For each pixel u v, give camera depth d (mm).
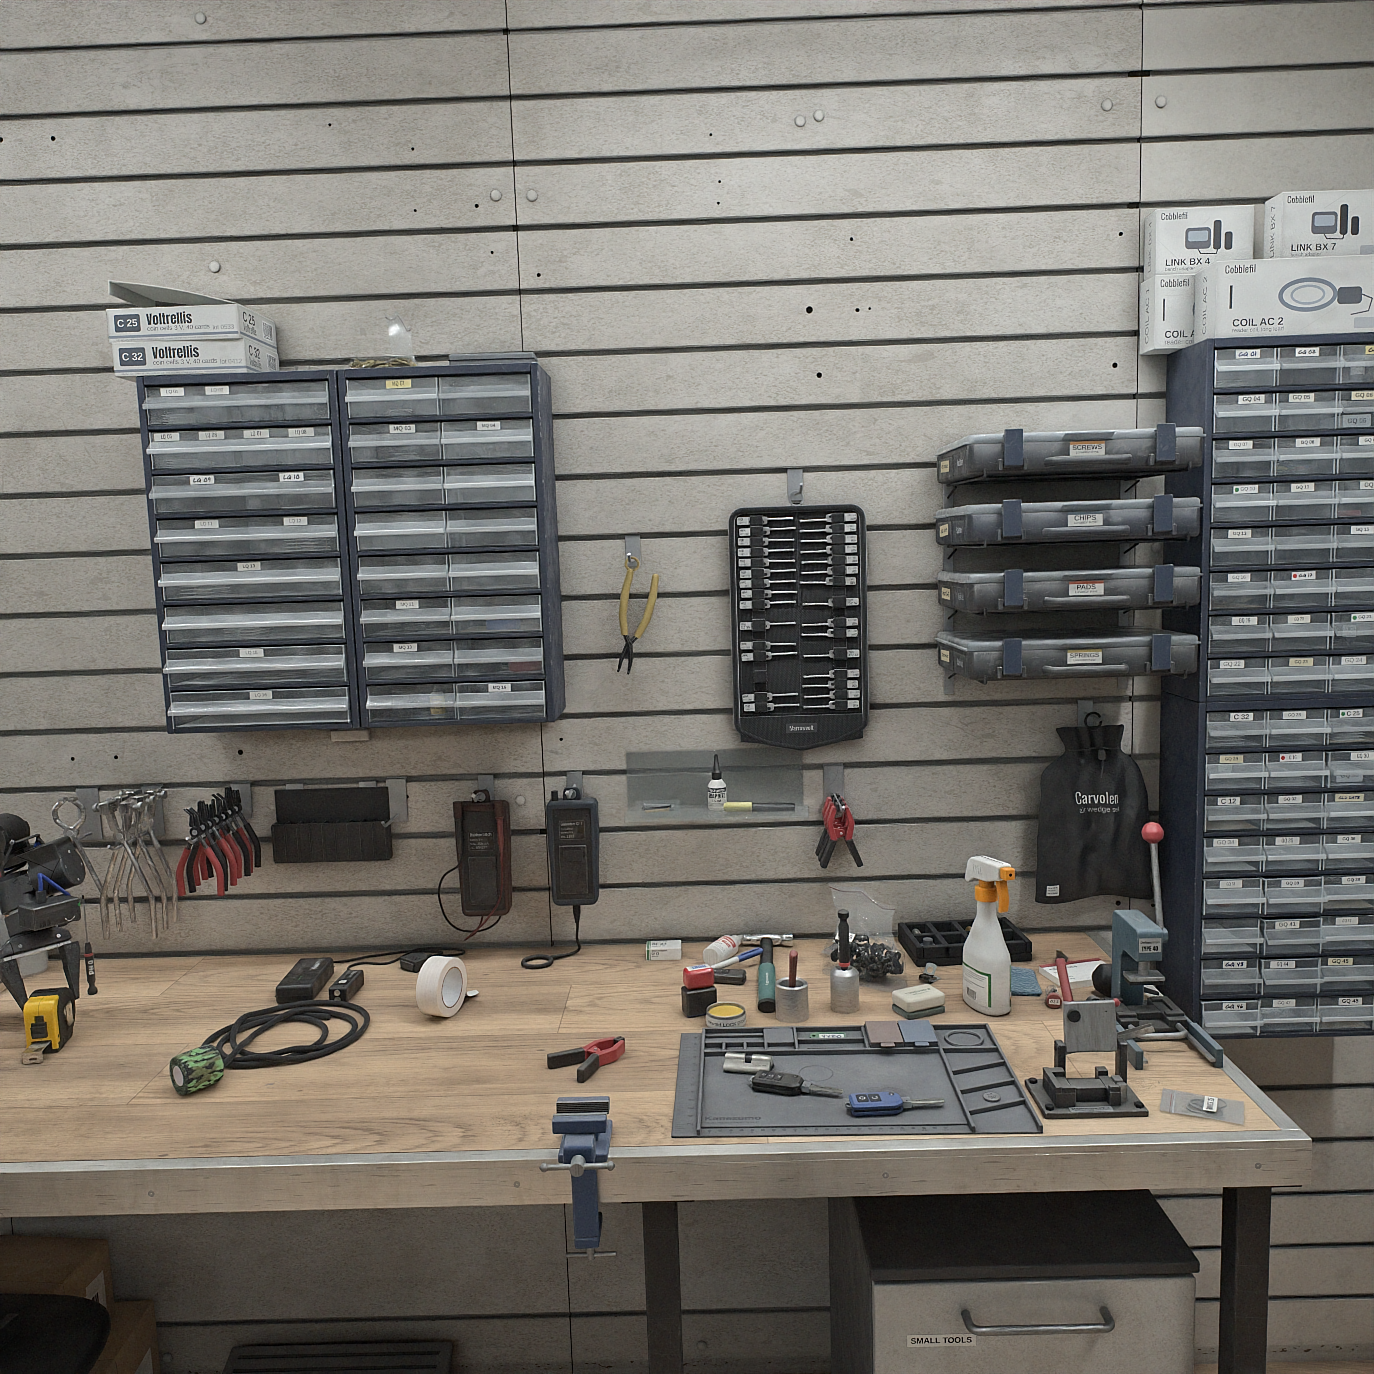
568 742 1953
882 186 1837
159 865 1987
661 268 1856
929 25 1807
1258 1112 1352
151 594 1930
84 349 1882
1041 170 1832
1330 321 1711
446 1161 1303
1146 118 1820
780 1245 2061
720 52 1815
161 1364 2102
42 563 1925
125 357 1735
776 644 1904
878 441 1886
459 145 1836
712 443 1889
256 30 1818
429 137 1835
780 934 1964
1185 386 1795
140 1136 1382
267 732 1956
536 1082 1489
